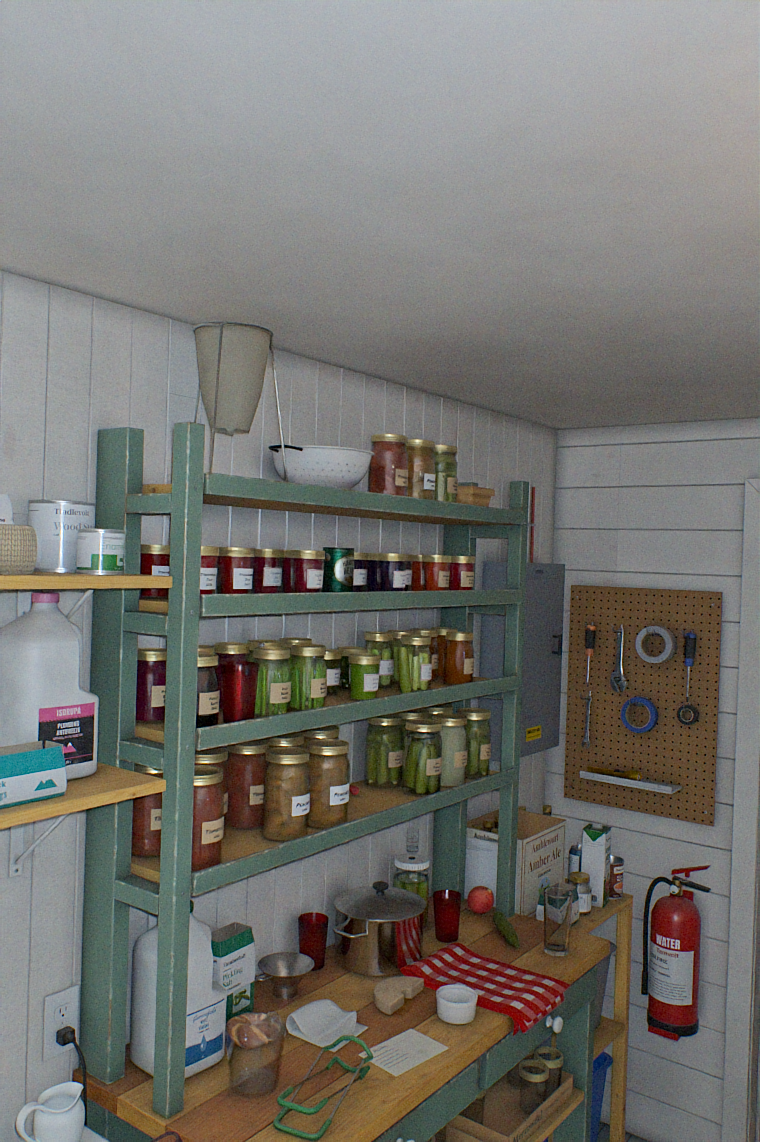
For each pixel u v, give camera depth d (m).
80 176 1.160
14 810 1.317
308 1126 1.581
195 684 1.608
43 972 1.674
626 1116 3.051
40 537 1.522
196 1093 1.666
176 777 1.585
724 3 0.762
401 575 2.156
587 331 1.850
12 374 1.590
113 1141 1.672
